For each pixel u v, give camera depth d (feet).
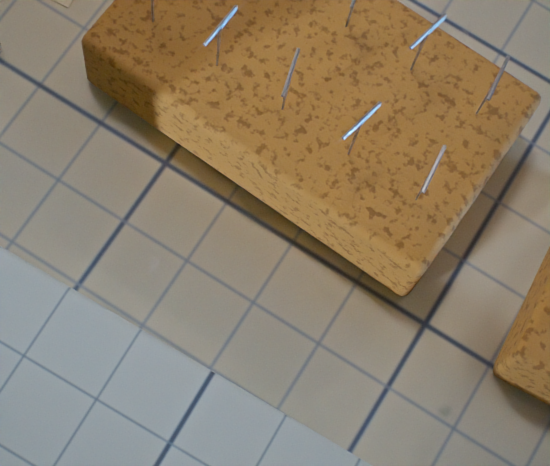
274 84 1.182
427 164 1.169
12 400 1.092
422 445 1.179
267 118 1.170
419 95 1.193
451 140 1.180
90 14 1.297
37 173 1.234
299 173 1.154
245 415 1.107
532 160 1.289
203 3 1.204
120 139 1.254
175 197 1.239
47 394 1.097
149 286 1.206
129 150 1.251
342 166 1.161
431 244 1.143
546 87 1.319
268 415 1.109
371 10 1.219
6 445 1.079
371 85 1.191
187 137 1.216
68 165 1.239
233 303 1.208
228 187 1.248
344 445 1.172
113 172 1.241
